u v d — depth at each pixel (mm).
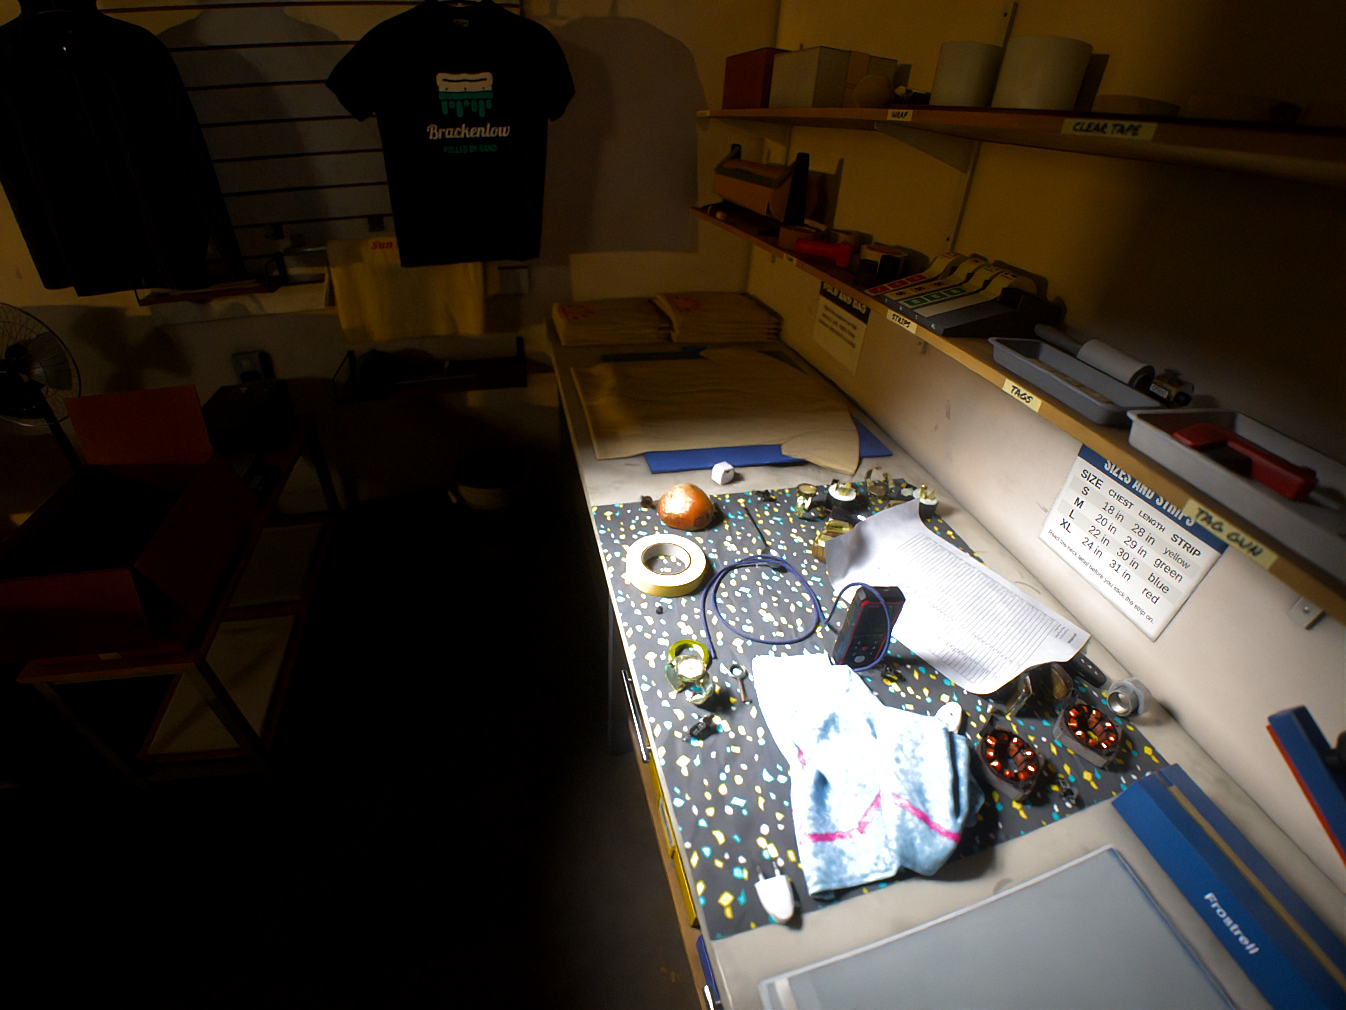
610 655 1370
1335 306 507
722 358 1726
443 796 1489
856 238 1330
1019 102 730
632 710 854
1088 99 748
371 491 2323
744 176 1565
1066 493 909
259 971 1086
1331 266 505
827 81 1083
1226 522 452
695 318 1818
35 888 1142
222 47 1326
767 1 1575
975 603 923
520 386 1945
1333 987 402
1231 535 449
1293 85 504
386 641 1923
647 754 794
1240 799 621
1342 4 448
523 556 2334
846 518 1066
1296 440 543
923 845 555
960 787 595
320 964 1116
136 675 1078
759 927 523
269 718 1457
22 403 1467
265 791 1435
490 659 1899
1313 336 532
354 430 2146
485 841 1397
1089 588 877
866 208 1366
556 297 2038
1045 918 509
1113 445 564
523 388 2223
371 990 1088
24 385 1446
